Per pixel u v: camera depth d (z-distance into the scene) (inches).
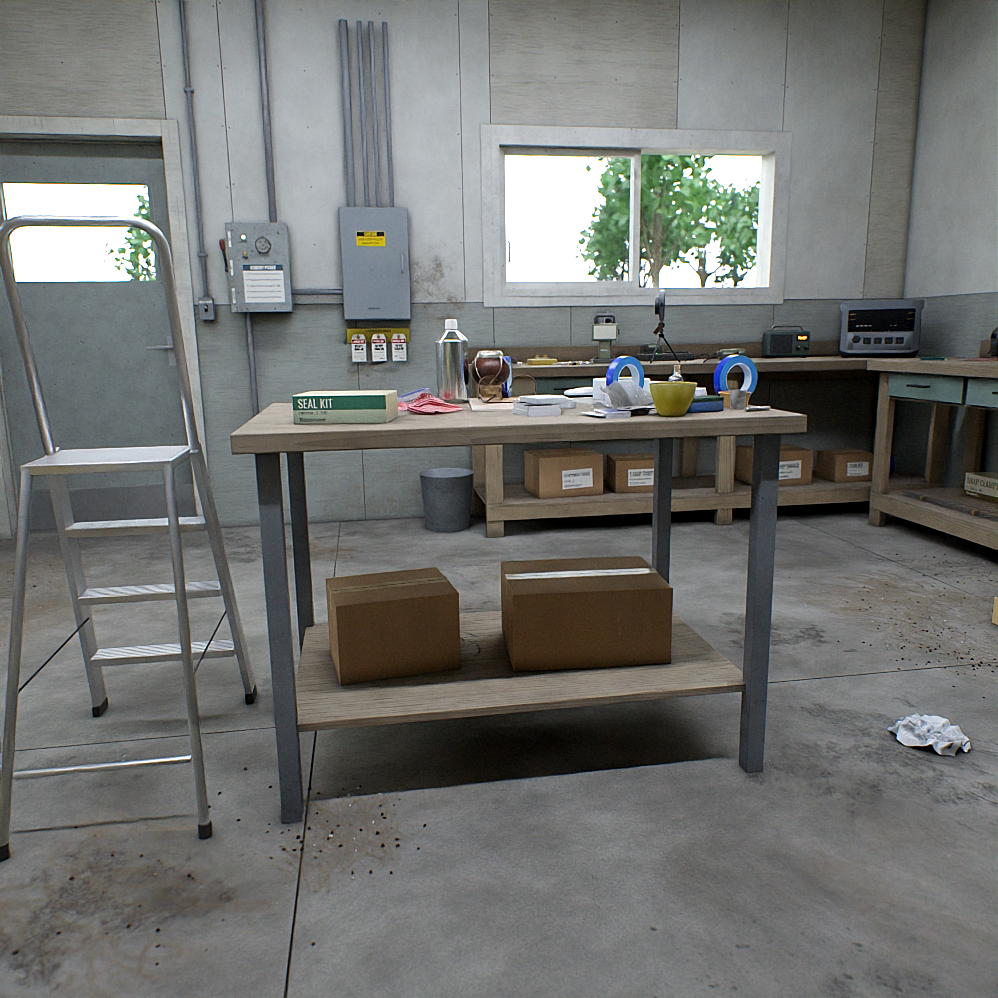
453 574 140.38
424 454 182.42
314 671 79.21
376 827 68.34
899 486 178.45
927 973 51.96
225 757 80.16
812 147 183.67
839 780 74.36
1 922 57.83
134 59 157.98
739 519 178.05
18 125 156.39
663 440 94.28
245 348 171.69
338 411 66.80
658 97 175.90
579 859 63.77
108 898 60.15
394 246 168.72
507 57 169.23
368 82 165.73
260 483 63.24
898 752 79.12
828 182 185.85
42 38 154.76
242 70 161.48
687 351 181.58
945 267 179.86
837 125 183.65
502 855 64.40
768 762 77.66
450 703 71.86
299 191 167.53
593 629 78.19
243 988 51.62
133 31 157.04
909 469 195.04
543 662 78.36
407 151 169.52
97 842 66.89
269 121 161.82
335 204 169.17
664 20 173.03
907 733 81.28
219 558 82.55
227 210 165.95
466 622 92.08
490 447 161.67
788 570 139.66
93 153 163.75
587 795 72.58
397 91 166.97
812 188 185.50
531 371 157.39
